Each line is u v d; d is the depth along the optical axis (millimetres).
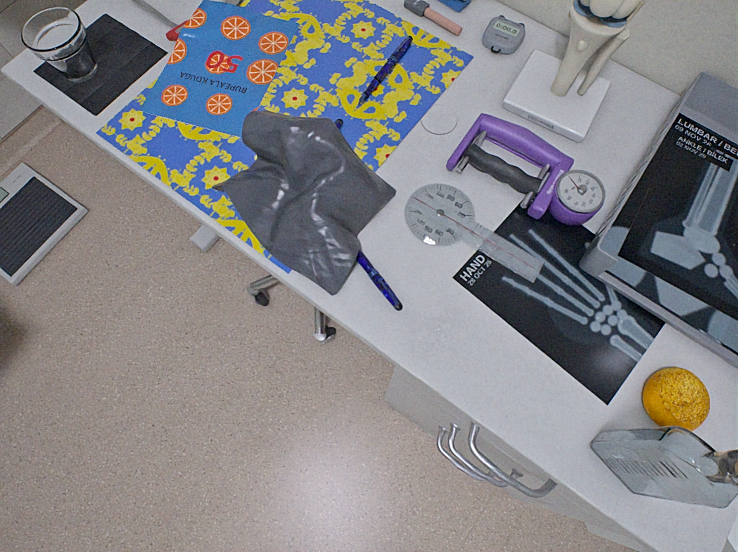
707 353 570
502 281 603
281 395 1285
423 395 768
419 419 1080
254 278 1404
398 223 633
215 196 646
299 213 582
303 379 1300
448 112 697
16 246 1407
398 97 704
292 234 589
